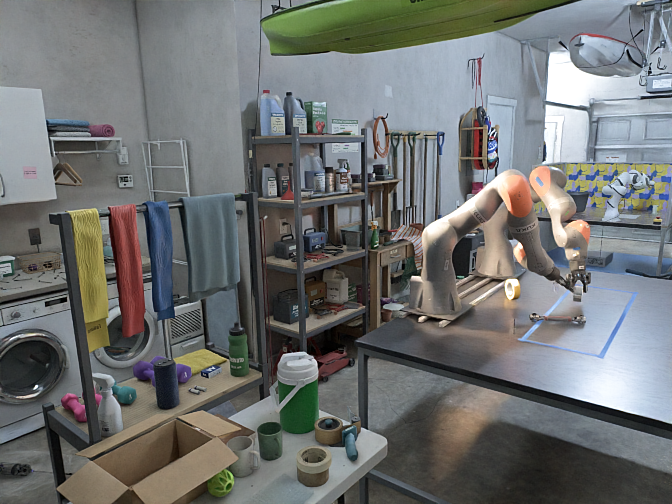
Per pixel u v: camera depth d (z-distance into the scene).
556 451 2.796
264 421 1.787
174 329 3.818
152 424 1.506
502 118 6.789
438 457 2.764
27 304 2.963
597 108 8.692
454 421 3.120
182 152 3.704
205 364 2.043
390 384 3.622
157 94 3.910
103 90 3.778
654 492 2.454
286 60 3.602
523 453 2.784
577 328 2.290
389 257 4.020
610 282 3.026
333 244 3.916
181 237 4.065
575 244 2.539
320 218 4.113
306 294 3.661
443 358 1.998
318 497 1.393
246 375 1.973
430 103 5.254
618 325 2.316
